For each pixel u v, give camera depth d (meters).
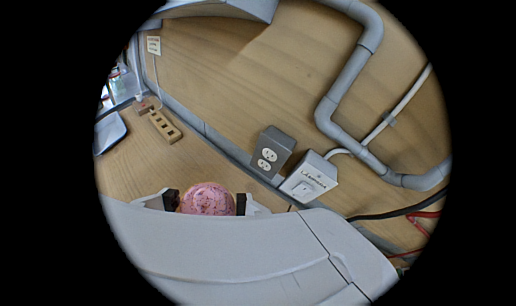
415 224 0.163
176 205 0.084
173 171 0.325
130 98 0.400
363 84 0.127
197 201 0.082
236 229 0.050
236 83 0.219
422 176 0.094
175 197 0.084
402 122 0.120
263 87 0.200
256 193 0.391
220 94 0.256
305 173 0.209
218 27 0.156
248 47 0.165
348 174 0.221
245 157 0.481
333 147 0.205
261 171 0.279
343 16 0.086
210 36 0.173
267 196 0.398
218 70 0.217
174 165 0.338
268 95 0.206
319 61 0.137
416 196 0.154
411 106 0.102
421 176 0.096
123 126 0.285
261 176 0.509
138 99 0.374
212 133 0.499
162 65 0.293
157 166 0.308
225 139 0.475
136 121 0.359
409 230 0.204
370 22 0.065
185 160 0.366
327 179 0.193
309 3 0.091
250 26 0.140
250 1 0.076
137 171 0.262
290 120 0.216
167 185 0.290
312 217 0.067
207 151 0.424
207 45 0.188
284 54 0.151
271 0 0.092
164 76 0.324
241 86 0.219
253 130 0.275
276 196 0.409
